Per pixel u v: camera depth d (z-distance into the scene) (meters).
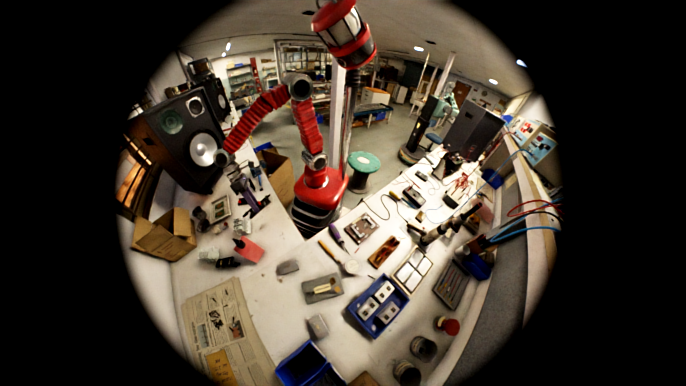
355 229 0.702
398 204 0.852
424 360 0.311
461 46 1.284
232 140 0.401
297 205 0.973
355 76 0.430
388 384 0.290
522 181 0.291
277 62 3.369
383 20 1.274
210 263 0.525
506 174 1.007
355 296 0.525
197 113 0.537
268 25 1.512
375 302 0.484
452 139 1.249
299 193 0.856
